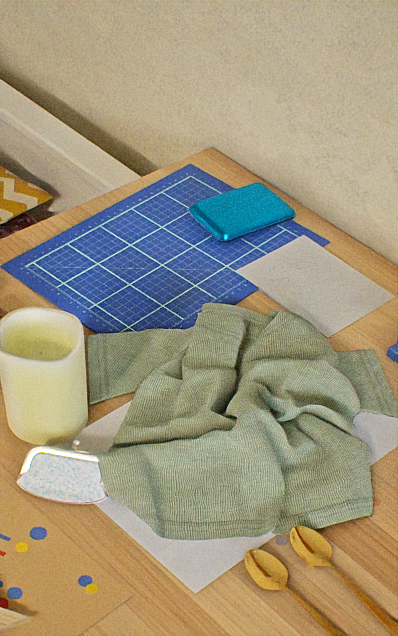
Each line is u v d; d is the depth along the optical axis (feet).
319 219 3.988
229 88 3.985
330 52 3.459
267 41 3.665
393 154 3.509
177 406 3.256
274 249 3.844
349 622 2.802
